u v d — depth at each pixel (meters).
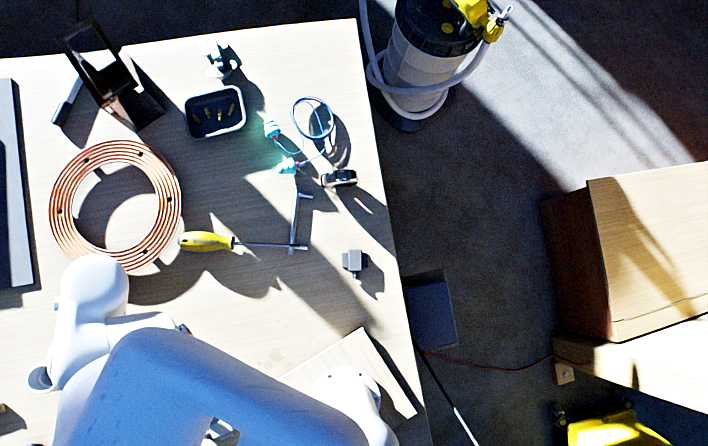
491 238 1.857
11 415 0.682
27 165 0.735
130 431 0.248
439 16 1.249
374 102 1.801
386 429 0.539
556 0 2.089
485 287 1.825
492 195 1.881
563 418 1.737
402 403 0.827
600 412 1.748
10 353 0.693
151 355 0.264
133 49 0.805
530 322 1.850
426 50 1.285
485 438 1.746
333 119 0.872
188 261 0.787
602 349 1.494
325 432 0.256
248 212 0.823
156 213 0.783
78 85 0.762
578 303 1.721
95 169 0.764
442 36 1.243
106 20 1.603
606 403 1.886
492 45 1.973
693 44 2.272
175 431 0.263
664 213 1.601
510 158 1.921
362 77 0.906
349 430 0.271
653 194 1.600
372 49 1.579
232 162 0.827
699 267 1.612
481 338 1.795
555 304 1.885
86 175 0.744
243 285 0.805
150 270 0.768
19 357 0.695
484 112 1.920
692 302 1.586
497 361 1.798
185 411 0.266
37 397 0.694
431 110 1.799
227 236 0.809
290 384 0.786
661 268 1.569
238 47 0.855
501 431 1.765
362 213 0.872
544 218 1.892
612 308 1.503
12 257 0.707
